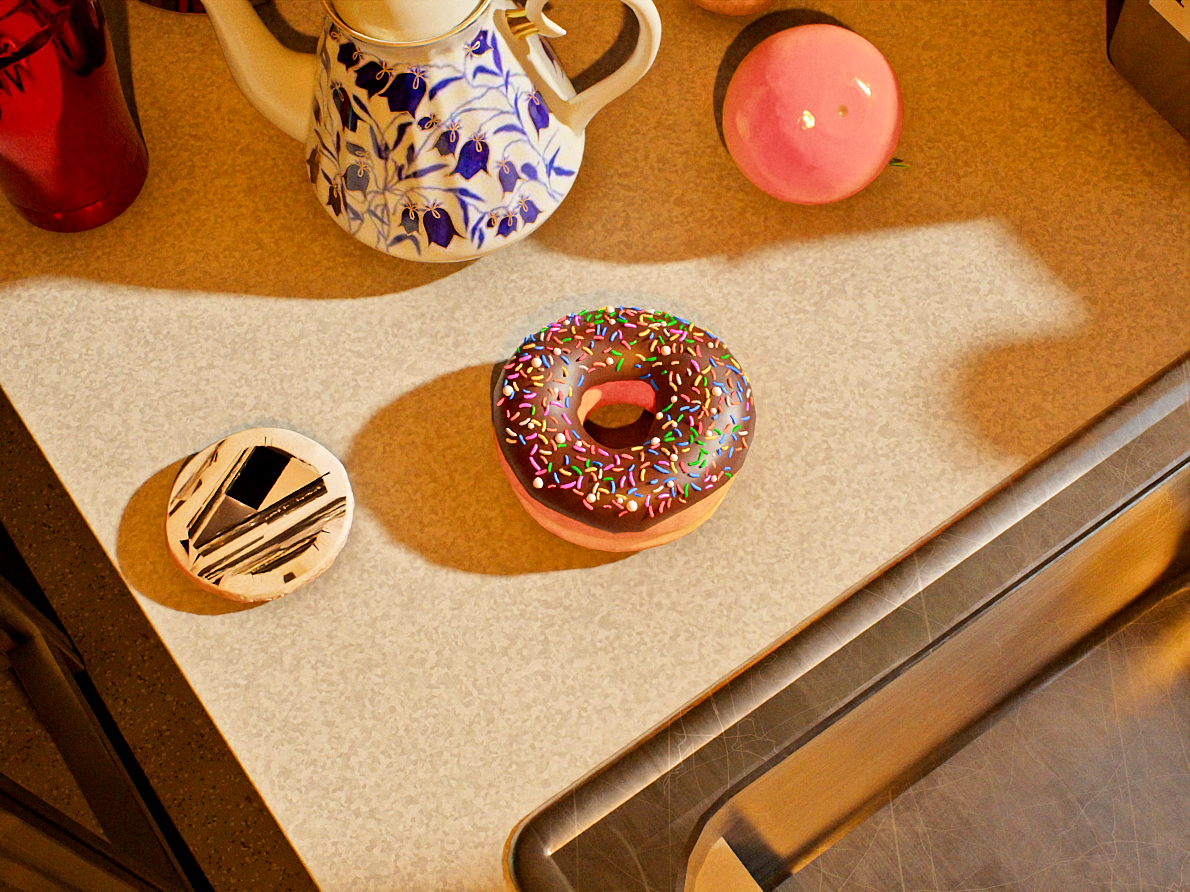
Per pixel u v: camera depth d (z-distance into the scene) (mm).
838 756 696
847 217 745
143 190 768
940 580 669
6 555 1687
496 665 665
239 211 761
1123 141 755
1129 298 721
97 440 715
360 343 729
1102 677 826
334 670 668
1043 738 815
